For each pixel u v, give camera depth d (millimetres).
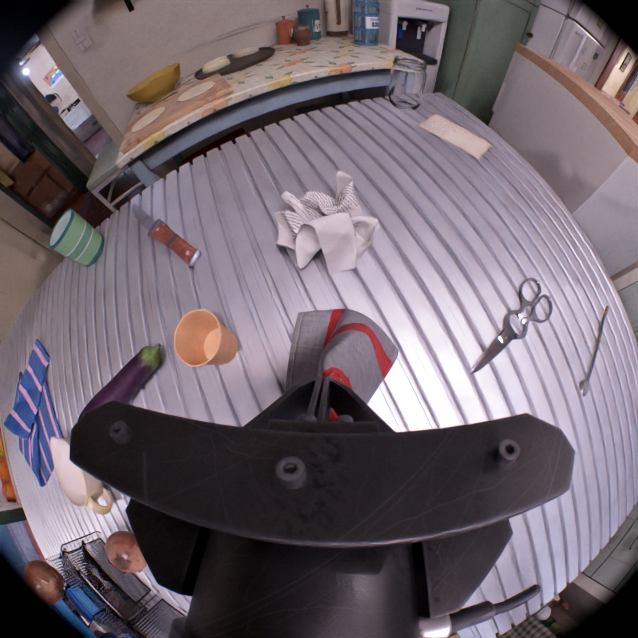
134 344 310
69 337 322
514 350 263
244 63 551
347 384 138
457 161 362
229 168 389
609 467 176
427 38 591
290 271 317
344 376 134
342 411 103
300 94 553
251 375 292
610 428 204
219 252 333
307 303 314
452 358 269
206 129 533
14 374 310
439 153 379
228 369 284
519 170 359
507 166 359
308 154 382
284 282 311
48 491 218
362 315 249
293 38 552
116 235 383
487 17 344
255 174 376
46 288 371
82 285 351
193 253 323
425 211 330
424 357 272
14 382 303
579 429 214
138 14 242
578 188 372
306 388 102
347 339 167
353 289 302
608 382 224
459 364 266
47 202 1377
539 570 142
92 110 487
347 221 267
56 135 935
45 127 775
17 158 725
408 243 316
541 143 459
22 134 588
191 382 282
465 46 522
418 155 368
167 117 435
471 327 287
